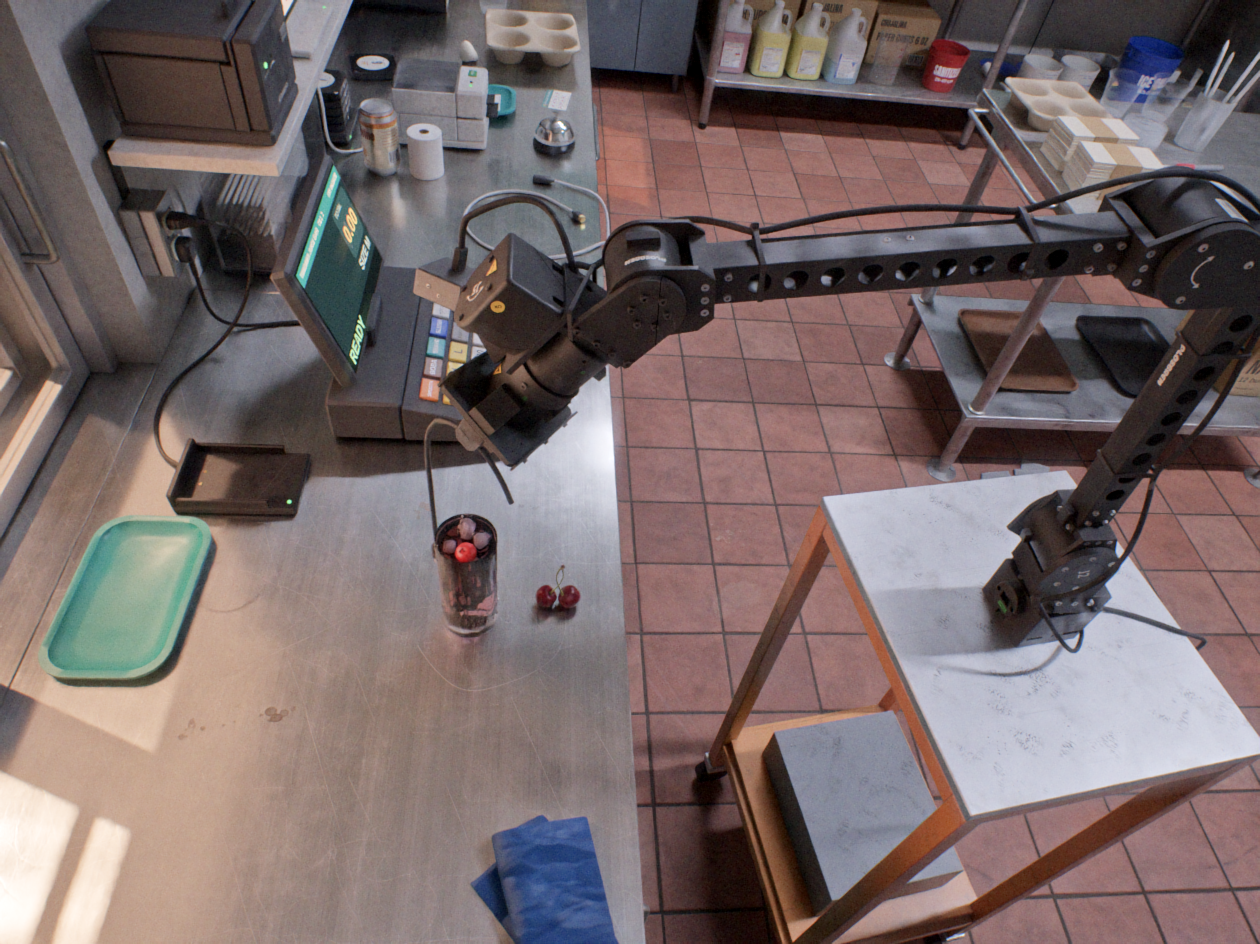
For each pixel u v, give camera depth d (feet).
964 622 3.297
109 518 3.270
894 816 4.842
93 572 3.081
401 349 3.753
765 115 12.967
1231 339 2.212
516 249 1.942
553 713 2.950
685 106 12.852
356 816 2.648
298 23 3.981
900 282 1.989
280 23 3.309
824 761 5.014
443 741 2.839
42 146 3.059
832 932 3.986
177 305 4.040
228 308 4.151
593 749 2.880
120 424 3.587
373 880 2.533
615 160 11.522
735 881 5.506
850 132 12.917
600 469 3.731
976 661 3.185
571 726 2.926
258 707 2.843
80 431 3.537
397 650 3.040
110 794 2.608
